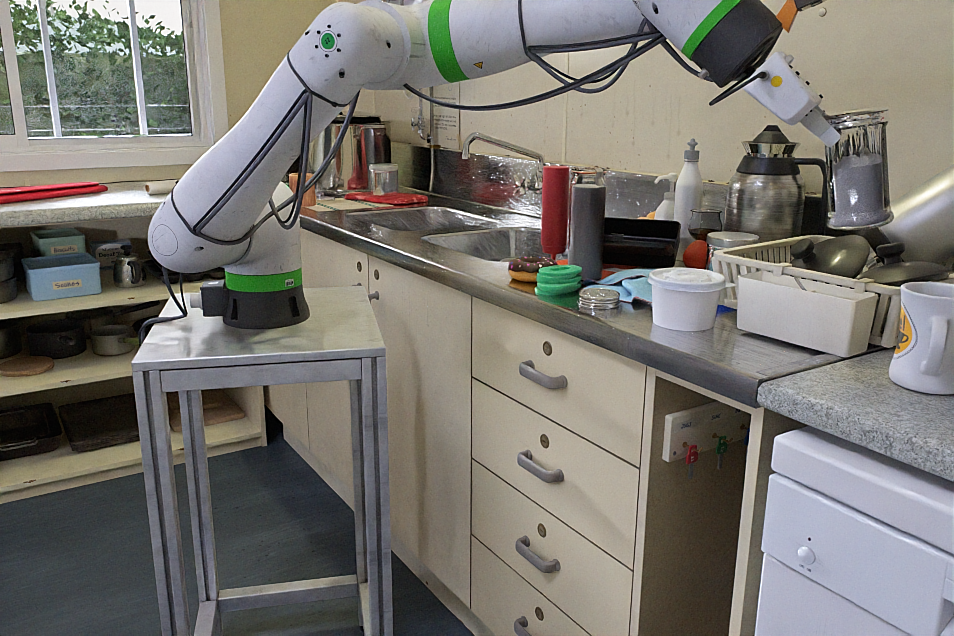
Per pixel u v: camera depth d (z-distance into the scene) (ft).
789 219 4.974
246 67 10.576
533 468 4.839
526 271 5.063
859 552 3.006
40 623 6.468
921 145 4.623
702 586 4.601
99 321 9.740
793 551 3.262
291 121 3.658
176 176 10.423
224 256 4.248
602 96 6.807
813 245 4.257
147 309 10.576
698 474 4.349
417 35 3.876
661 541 4.312
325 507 8.289
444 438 5.975
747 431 4.321
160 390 4.209
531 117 7.676
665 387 4.050
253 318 4.704
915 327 3.206
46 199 8.468
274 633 6.369
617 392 4.248
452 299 5.588
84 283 8.529
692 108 6.004
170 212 4.028
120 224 10.165
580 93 7.037
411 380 6.309
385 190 8.614
